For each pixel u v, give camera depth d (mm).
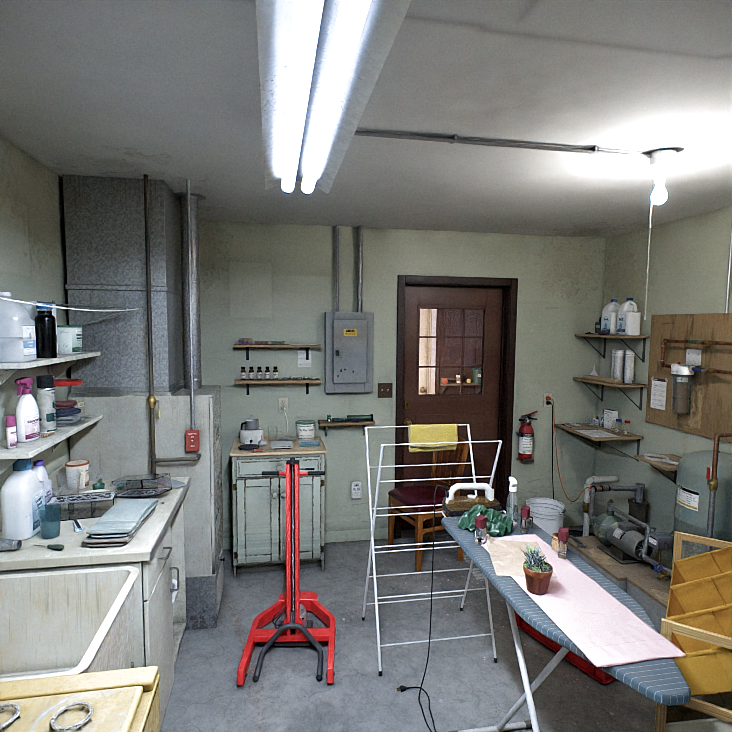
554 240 4128
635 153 2119
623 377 4006
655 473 3677
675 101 1659
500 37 1302
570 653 2605
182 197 2915
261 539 3417
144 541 1884
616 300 3917
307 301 3814
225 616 2980
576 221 3551
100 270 2613
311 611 3041
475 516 2090
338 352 3750
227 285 3700
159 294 2674
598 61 1415
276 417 3848
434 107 1723
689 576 2292
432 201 3022
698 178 2507
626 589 3117
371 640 2766
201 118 1834
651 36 1291
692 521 2864
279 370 3821
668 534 3004
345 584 3361
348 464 3982
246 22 1248
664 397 3563
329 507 3984
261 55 798
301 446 3542
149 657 1857
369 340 3828
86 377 2646
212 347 3719
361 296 3821
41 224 2365
